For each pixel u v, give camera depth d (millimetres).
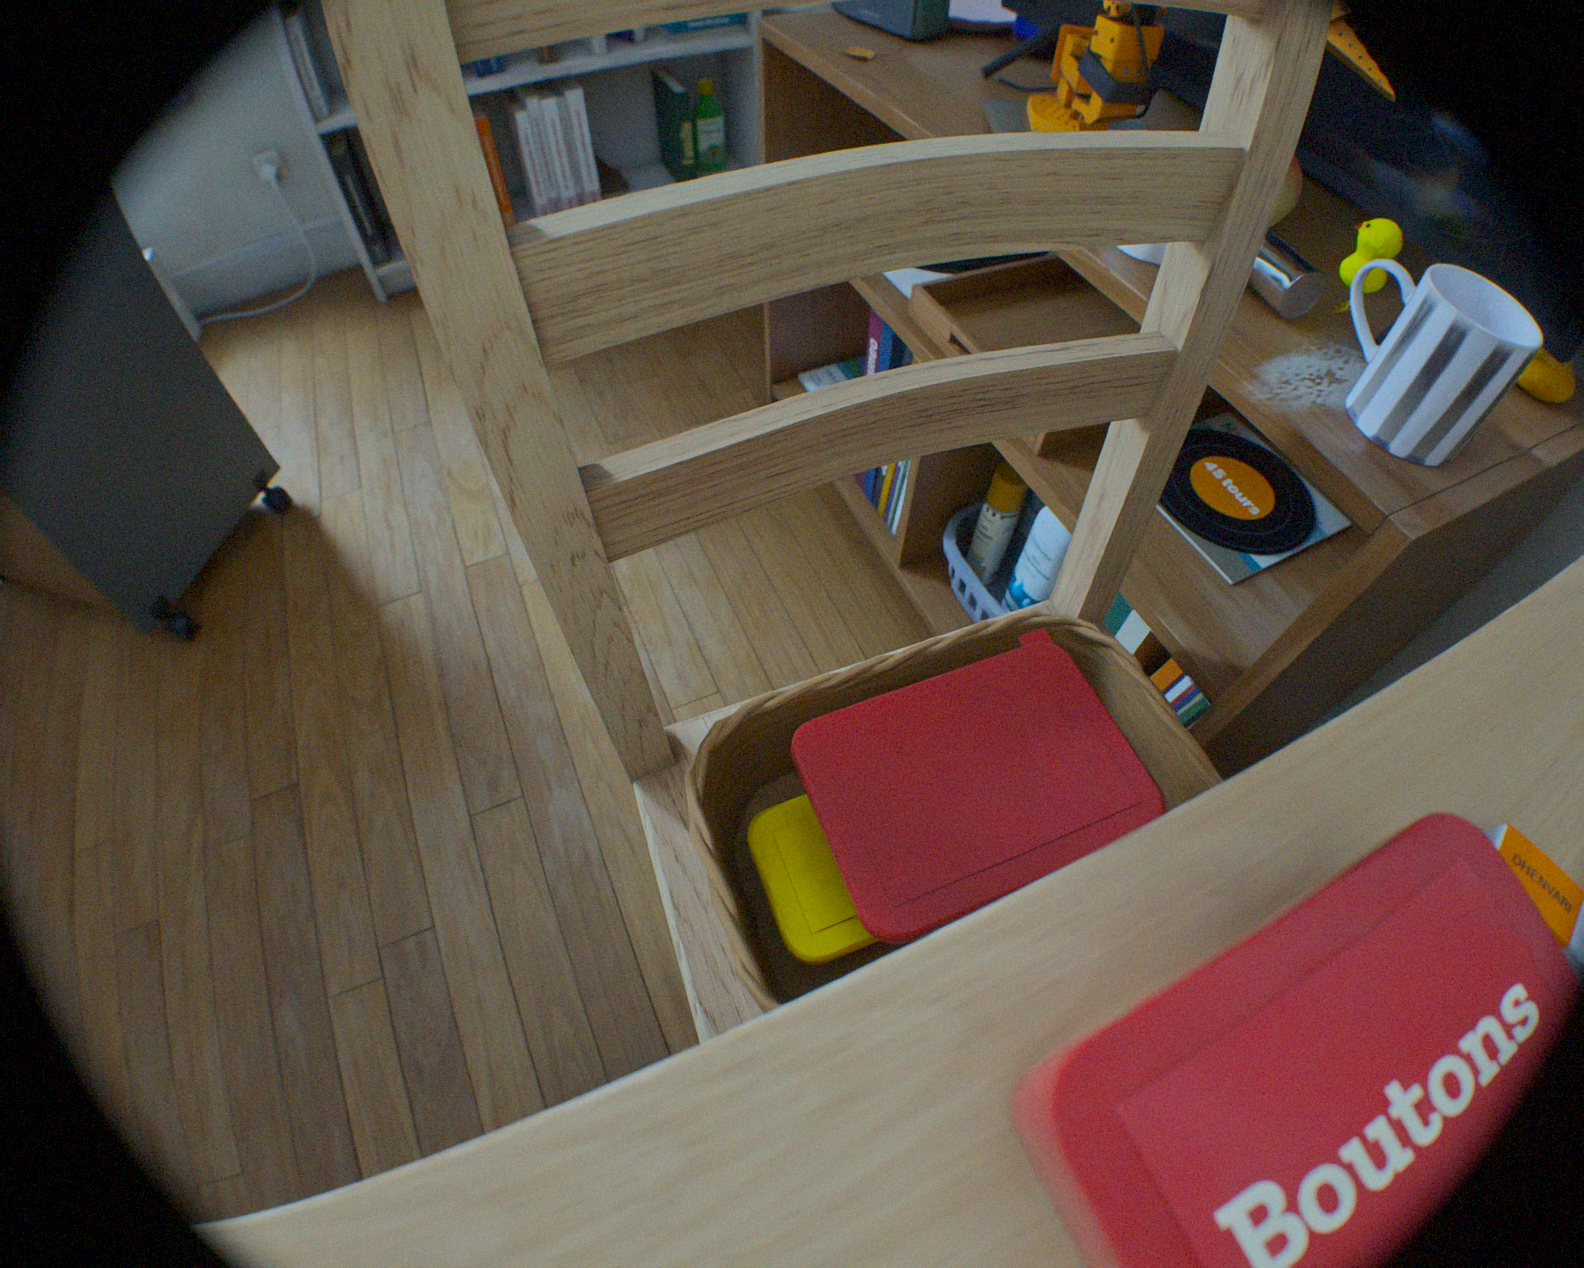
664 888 480
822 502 1291
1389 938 148
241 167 1437
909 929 340
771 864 424
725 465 357
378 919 890
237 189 1470
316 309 1625
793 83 941
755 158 1757
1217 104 316
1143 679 457
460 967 864
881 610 1165
